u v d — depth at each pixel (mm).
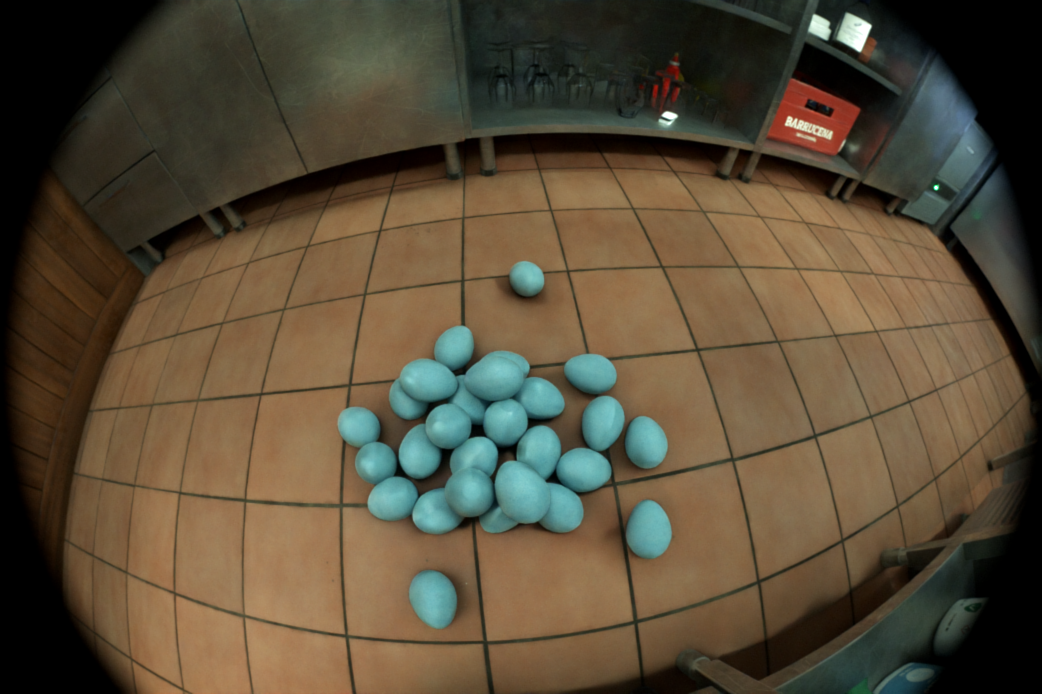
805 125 653
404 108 568
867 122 593
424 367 427
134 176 444
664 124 696
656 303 599
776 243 701
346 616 358
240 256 715
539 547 412
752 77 589
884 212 886
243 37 318
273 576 373
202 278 691
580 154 866
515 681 322
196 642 291
